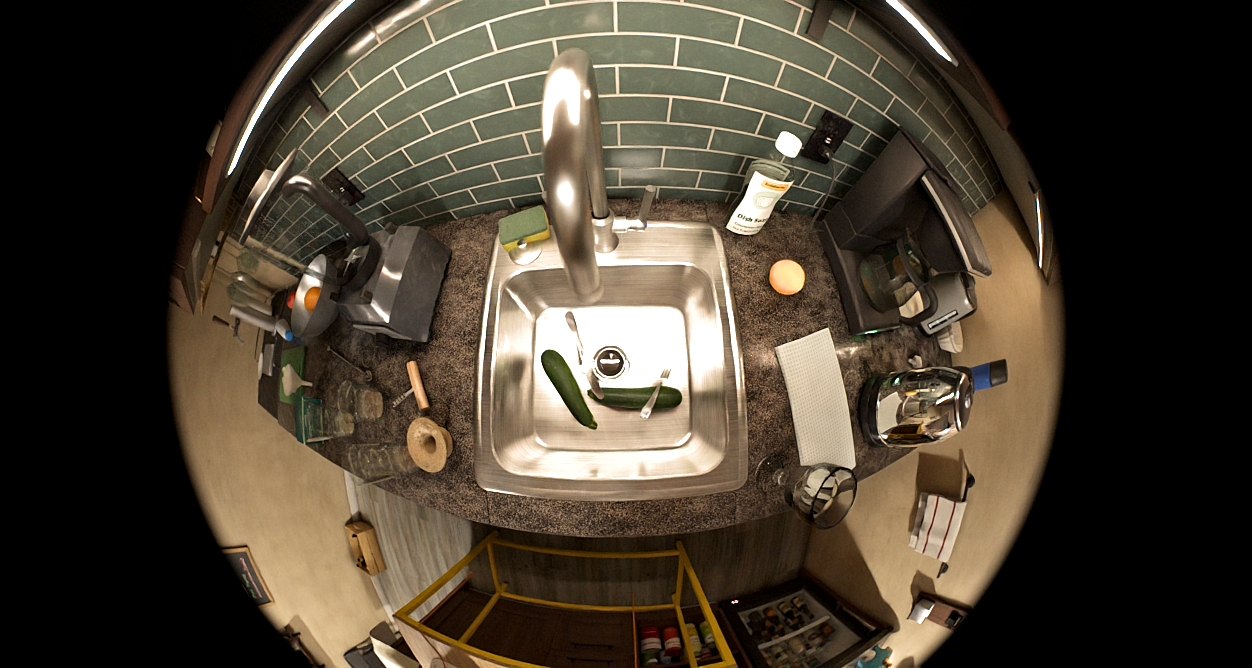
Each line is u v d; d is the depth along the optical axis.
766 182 0.317
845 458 0.340
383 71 0.124
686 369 0.572
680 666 0.454
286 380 0.319
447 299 0.448
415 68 0.149
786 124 0.272
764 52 0.162
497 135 0.313
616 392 0.526
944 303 0.282
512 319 0.491
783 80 0.196
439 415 0.391
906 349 0.391
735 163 0.380
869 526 0.588
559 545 1.079
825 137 0.263
